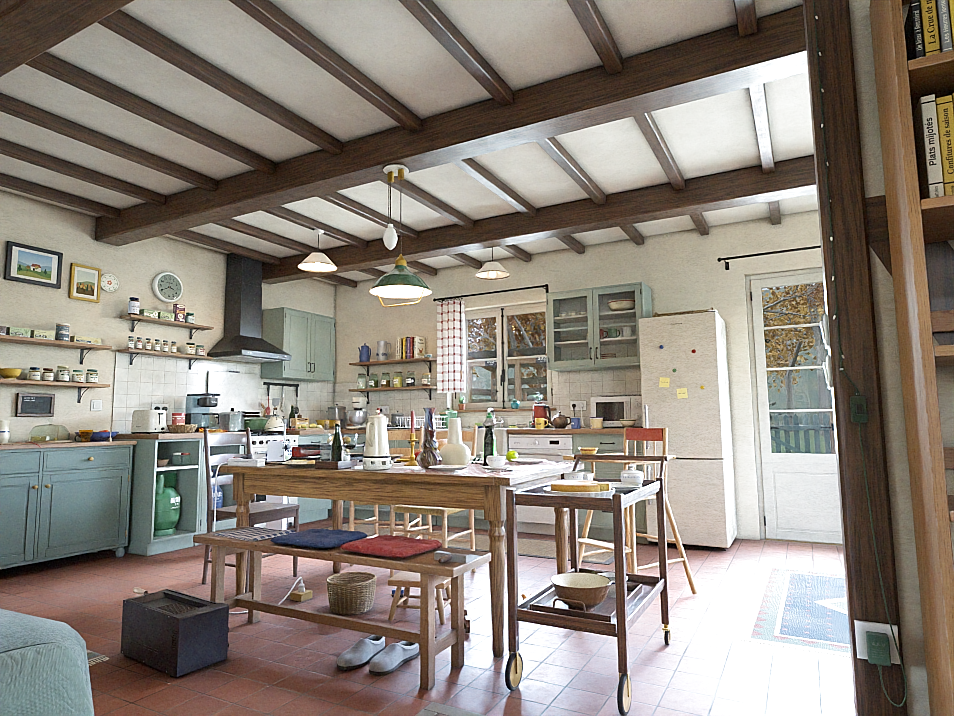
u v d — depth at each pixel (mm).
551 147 3531
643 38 2641
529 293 6015
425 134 3290
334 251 5722
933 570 1211
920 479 1284
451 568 2171
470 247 5094
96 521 4299
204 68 2753
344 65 2758
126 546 4610
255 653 2558
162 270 5307
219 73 2825
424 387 6274
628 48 2711
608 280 5632
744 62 2514
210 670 2386
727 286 5120
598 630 2058
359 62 2795
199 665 2374
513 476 2494
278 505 3837
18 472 3891
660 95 2737
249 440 4078
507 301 6127
